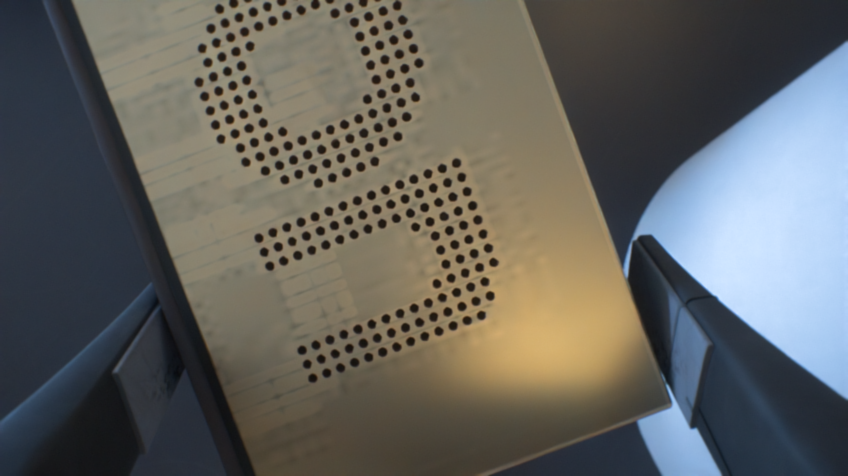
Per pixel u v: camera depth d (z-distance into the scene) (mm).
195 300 116
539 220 115
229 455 117
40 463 84
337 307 116
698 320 107
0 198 449
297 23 114
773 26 566
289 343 116
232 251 116
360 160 115
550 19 542
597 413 116
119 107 115
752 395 91
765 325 303
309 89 115
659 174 513
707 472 383
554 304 115
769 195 316
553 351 115
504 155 114
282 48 115
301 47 114
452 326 117
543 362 115
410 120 115
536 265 115
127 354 106
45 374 420
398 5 116
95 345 107
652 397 115
